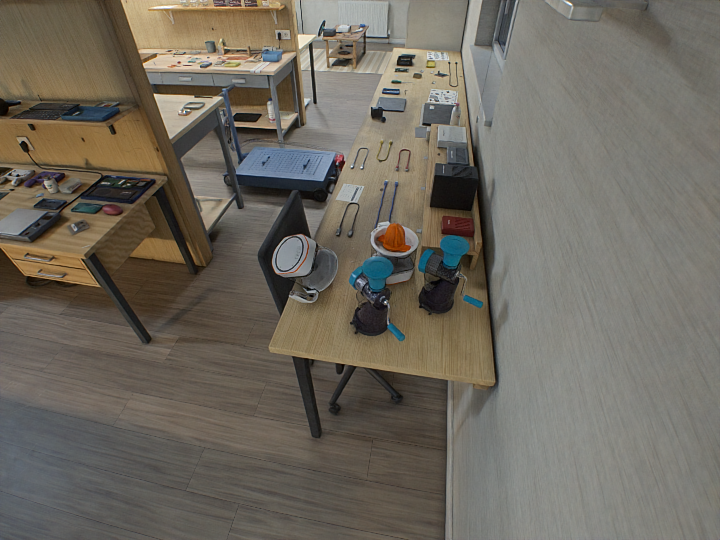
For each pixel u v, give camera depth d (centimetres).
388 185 180.1
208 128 244.5
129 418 177.9
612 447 47.4
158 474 159.6
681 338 37.9
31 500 150.2
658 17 47.3
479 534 101.9
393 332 107.6
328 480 158.6
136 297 236.0
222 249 270.1
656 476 38.6
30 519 145.0
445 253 107.4
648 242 45.5
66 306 230.2
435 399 185.8
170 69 338.9
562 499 58.6
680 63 42.3
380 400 185.6
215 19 365.0
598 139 61.9
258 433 173.5
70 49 163.8
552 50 90.3
